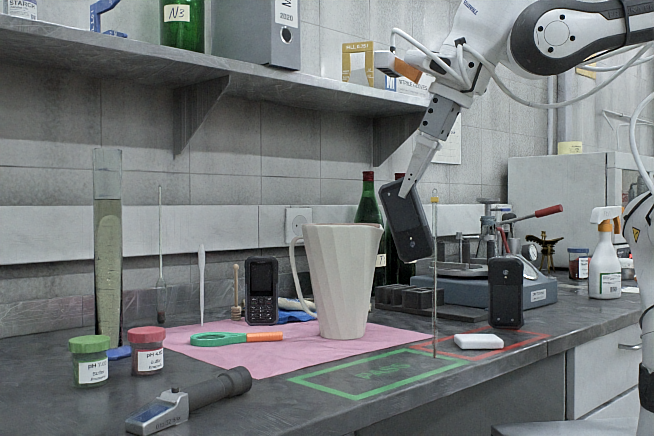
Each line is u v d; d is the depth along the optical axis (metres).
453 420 1.416
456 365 0.882
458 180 2.100
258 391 0.763
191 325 1.178
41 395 0.750
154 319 1.250
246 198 1.468
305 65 1.597
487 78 0.920
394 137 1.725
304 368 0.870
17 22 0.883
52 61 1.066
